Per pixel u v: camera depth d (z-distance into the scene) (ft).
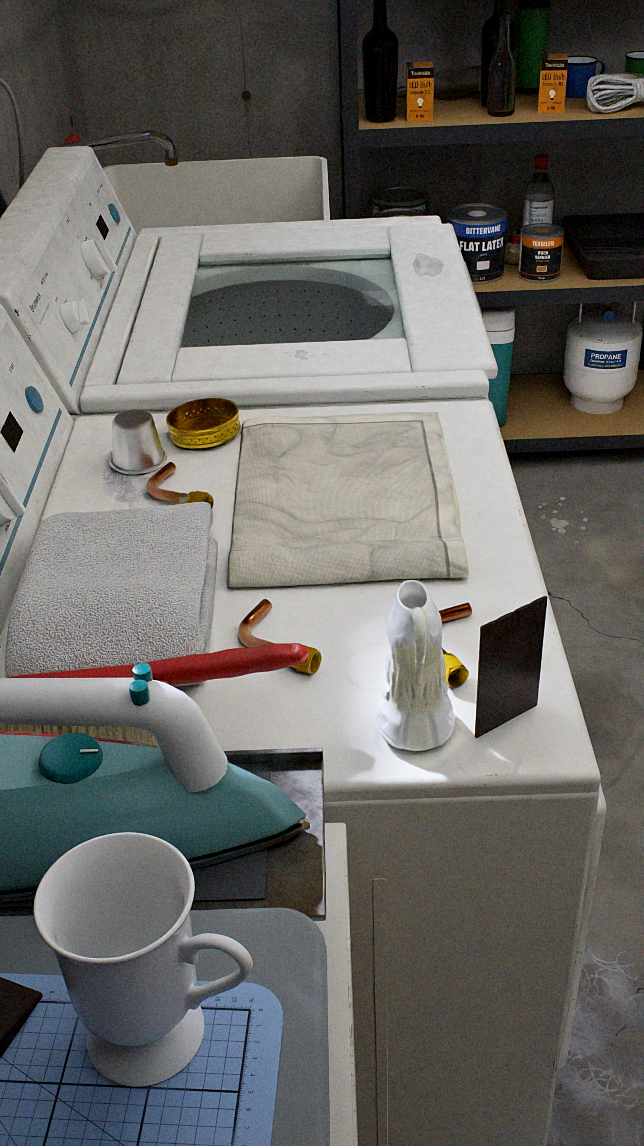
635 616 8.392
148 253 6.387
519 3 8.793
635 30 9.263
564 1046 4.200
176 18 9.183
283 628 3.618
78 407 4.995
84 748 2.443
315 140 9.753
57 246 5.406
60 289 5.256
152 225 8.740
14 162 7.319
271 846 2.556
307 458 4.459
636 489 9.829
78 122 9.305
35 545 3.734
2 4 7.172
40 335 4.849
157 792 2.415
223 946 1.842
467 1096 3.946
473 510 4.138
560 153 9.834
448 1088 3.915
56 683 2.320
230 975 1.901
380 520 4.074
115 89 9.496
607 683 7.803
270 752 2.754
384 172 9.917
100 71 9.413
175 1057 2.051
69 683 2.321
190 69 9.410
